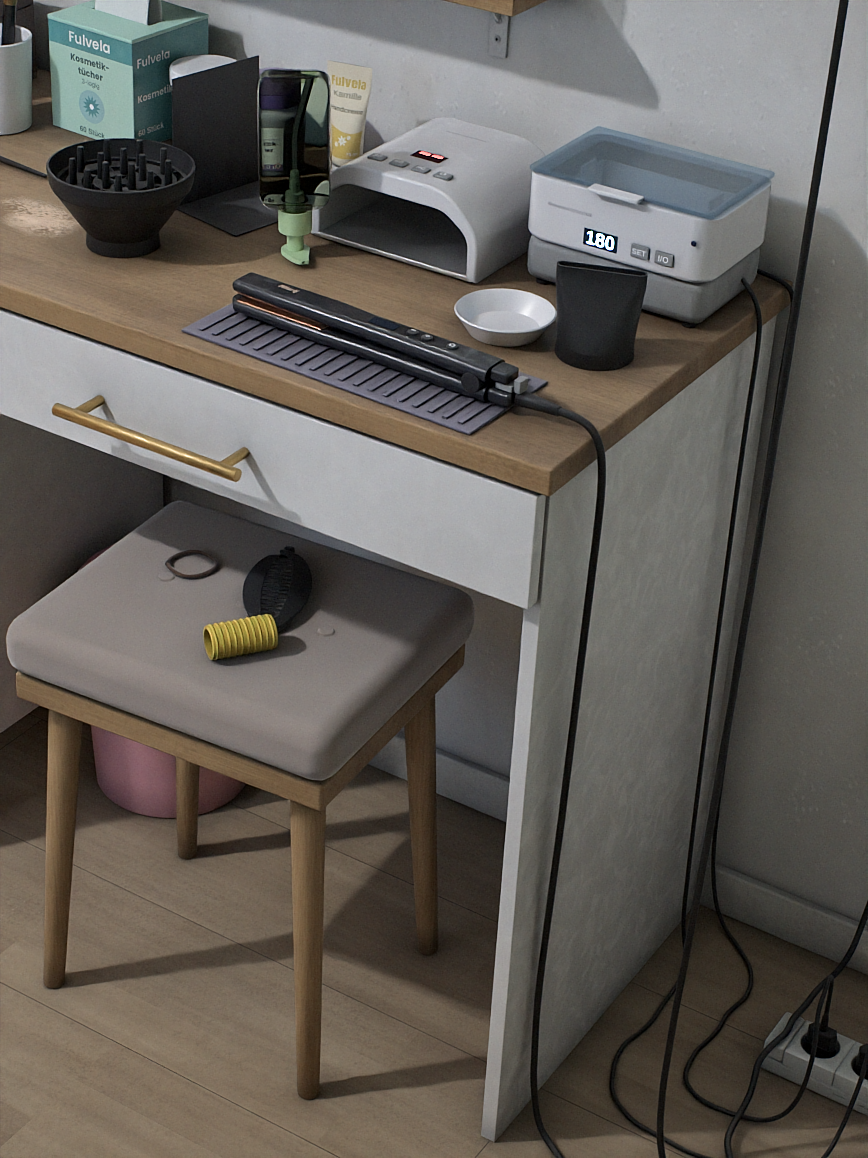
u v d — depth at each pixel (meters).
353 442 1.854
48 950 2.299
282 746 1.977
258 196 2.193
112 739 2.534
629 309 1.890
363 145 2.303
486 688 2.540
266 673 2.032
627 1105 2.223
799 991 2.378
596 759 2.073
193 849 2.510
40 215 2.130
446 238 2.114
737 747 2.380
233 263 2.059
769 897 2.430
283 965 2.374
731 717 1.919
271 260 2.069
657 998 2.358
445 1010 2.327
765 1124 2.210
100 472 2.537
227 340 1.915
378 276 2.050
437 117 2.239
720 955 2.421
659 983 2.378
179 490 2.671
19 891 2.455
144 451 1.993
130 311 1.961
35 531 2.467
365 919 2.443
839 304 2.086
